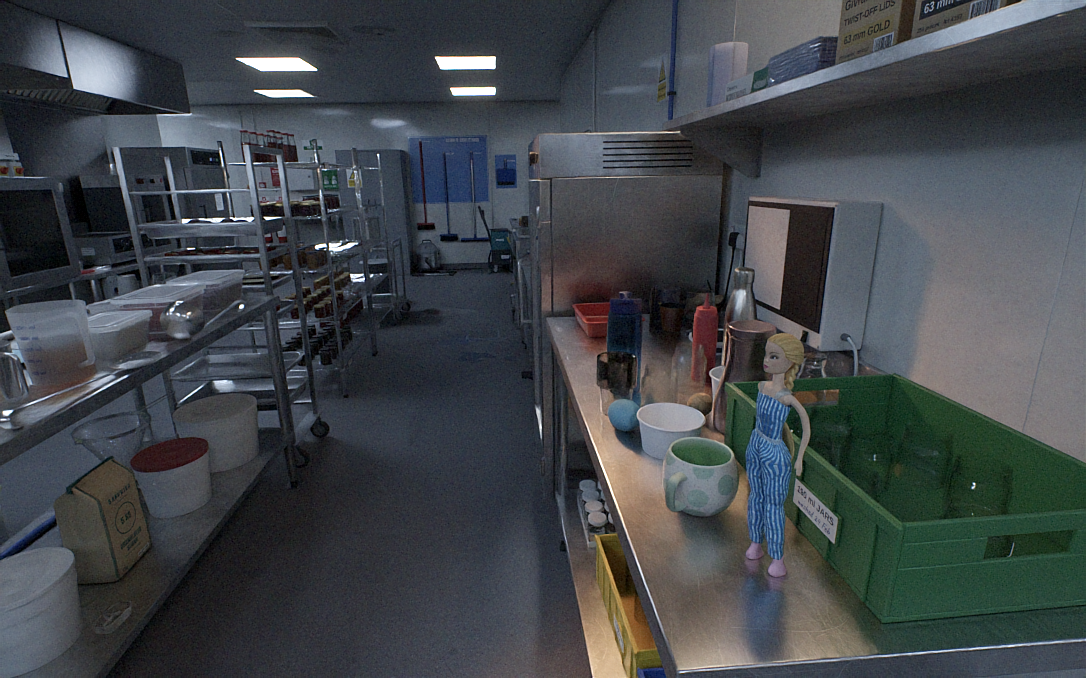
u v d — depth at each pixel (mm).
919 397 888
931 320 1020
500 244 8021
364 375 3974
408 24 4012
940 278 995
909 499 777
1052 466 680
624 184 1816
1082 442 761
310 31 4028
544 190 1805
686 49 2237
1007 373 870
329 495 2458
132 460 1840
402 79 6170
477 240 8529
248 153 2280
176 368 4213
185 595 1876
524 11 3760
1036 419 826
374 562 2019
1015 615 582
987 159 891
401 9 3659
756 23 1643
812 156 1381
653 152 1795
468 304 6167
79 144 4990
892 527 546
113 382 1334
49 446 2982
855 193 1221
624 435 1005
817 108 1187
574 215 1832
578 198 1818
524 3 3588
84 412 1229
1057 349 791
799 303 1275
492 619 1746
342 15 3763
